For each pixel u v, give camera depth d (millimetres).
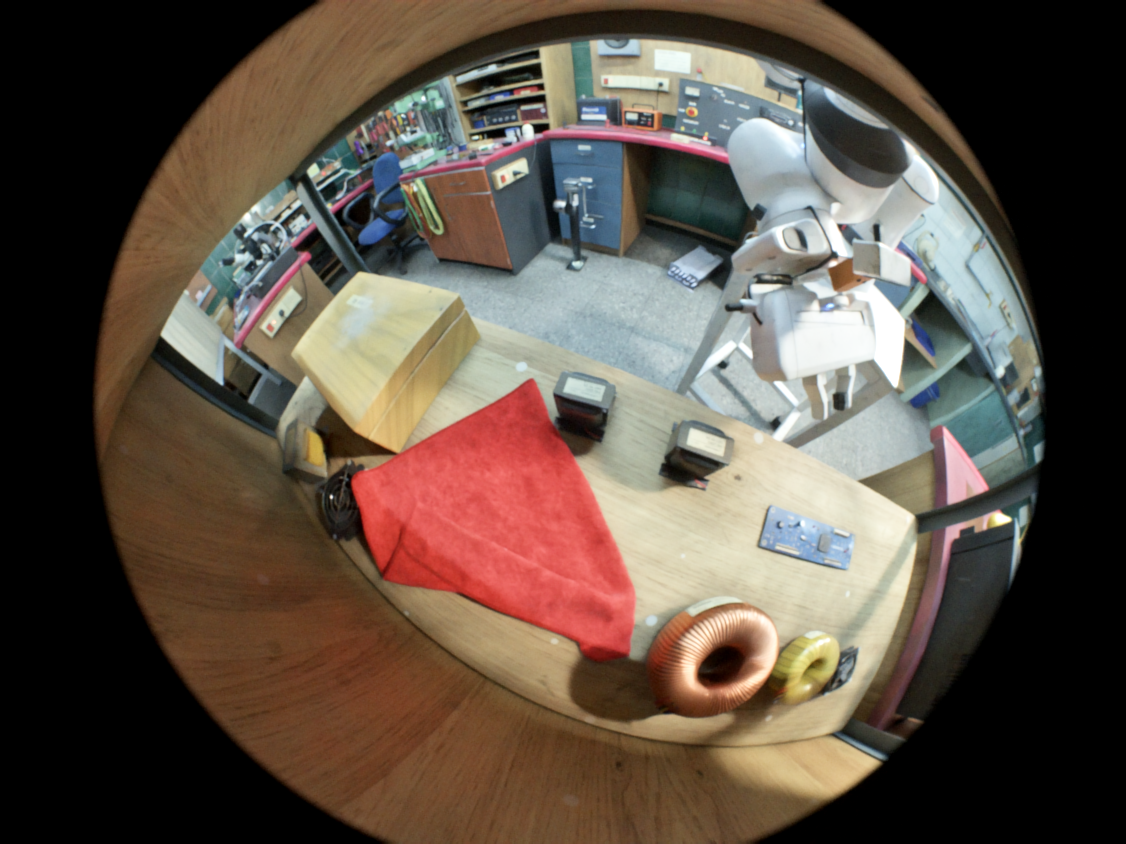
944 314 497
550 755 94
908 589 128
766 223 174
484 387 331
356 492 245
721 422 286
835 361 165
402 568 231
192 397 127
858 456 921
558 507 258
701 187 1341
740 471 259
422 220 1363
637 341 1322
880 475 351
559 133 954
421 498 272
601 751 108
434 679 144
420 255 1950
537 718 144
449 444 299
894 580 139
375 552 236
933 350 635
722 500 249
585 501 255
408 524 254
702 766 74
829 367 166
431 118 1111
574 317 1422
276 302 761
